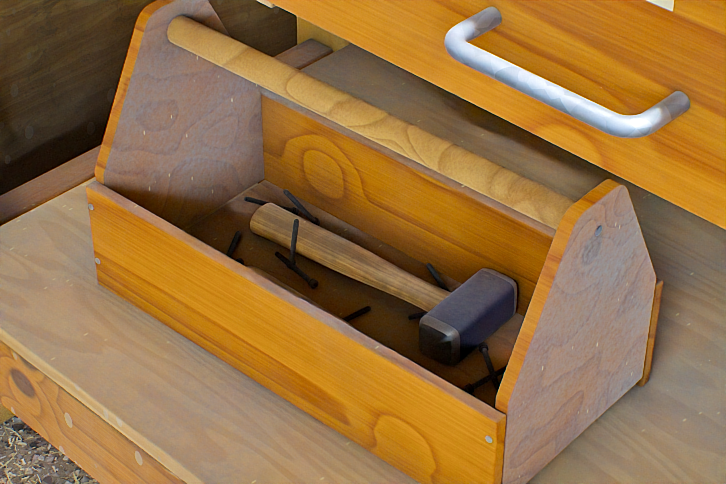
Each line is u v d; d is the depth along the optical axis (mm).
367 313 1433
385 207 1491
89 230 1549
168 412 1350
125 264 1434
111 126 1405
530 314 1170
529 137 1676
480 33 783
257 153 1570
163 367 1395
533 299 1169
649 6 721
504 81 748
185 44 1390
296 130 1526
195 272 1363
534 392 1211
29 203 1615
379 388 1262
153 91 1419
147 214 1384
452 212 1431
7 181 1781
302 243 1477
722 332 1432
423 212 1458
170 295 1407
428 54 840
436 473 1264
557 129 797
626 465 1302
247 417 1346
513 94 808
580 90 774
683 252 1523
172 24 1397
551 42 774
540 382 1212
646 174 768
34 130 1778
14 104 1740
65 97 1790
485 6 795
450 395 1206
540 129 805
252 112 1538
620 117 713
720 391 1371
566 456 1310
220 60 1368
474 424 1202
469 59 758
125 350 1412
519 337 1177
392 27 851
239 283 1326
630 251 1240
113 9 1786
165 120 1447
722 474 1294
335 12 879
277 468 1299
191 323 1405
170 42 1410
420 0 826
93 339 1423
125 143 1418
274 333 1325
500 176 1214
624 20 735
